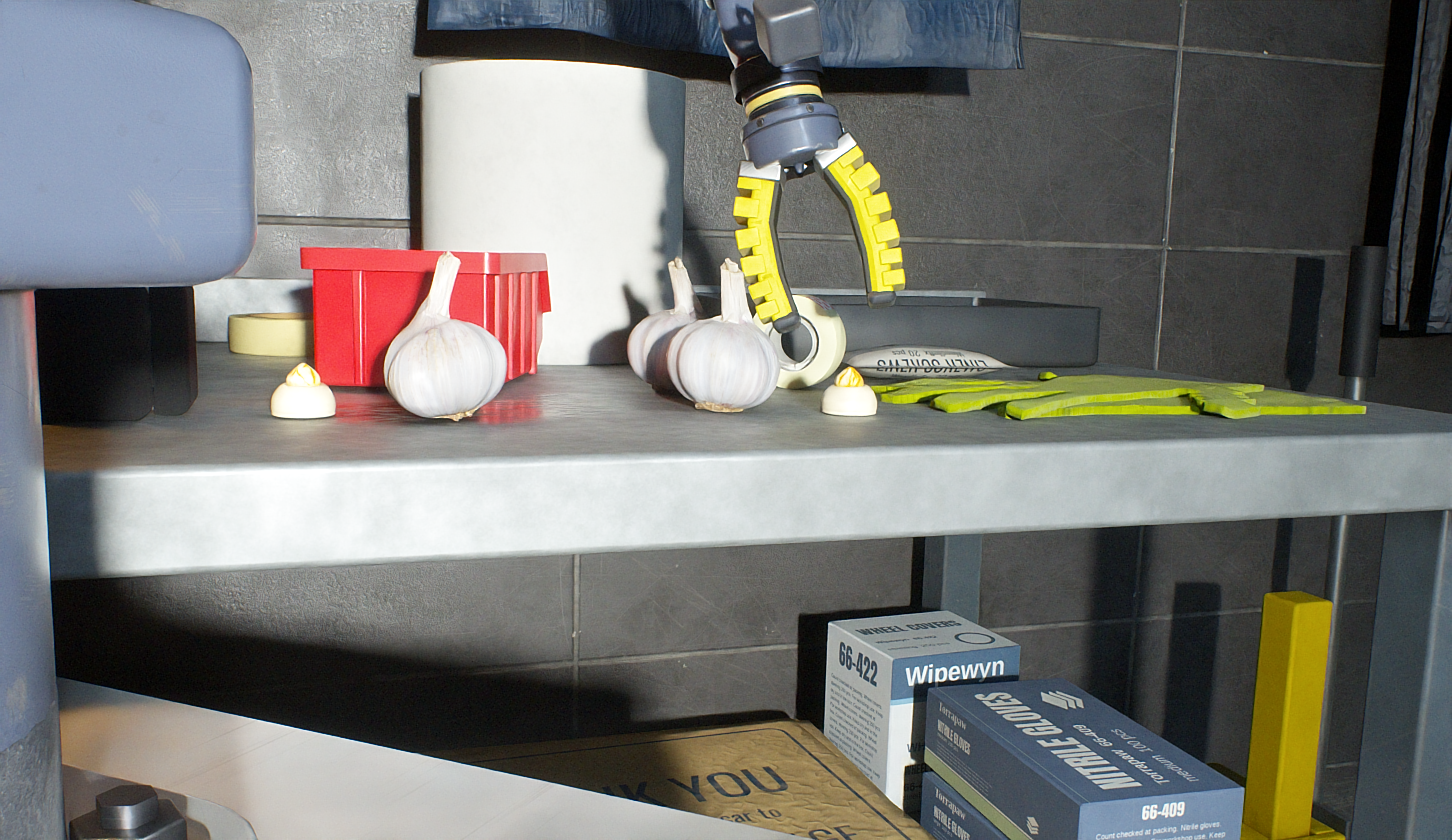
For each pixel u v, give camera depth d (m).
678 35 0.950
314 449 0.496
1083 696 0.959
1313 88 1.339
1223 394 0.719
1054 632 1.341
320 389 0.580
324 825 0.340
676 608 1.202
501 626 1.151
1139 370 0.960
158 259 0.180
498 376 0.581
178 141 0.180
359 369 0.681
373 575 1.107
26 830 0.184
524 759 1.028
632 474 0.506
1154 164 1.292
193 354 0.596
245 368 0.800
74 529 0.445
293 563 0.471
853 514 0.540
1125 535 1.351
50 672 0.196
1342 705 1.485
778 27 0.549
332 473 0.470
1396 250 1.311
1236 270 1.344
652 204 0.897
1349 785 1.507
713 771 1.014
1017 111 1.234
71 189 0.165
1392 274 1.316
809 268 1.191
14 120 0.157
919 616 1.125
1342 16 1.336
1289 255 1.362
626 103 0.869
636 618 1.191
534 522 0.497
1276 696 1.088
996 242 1.249
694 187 1.144
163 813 0.221
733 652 1.227
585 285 0.874
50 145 0.162
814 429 0.590
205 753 0.385
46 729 0.192
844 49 0.992
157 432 0.528
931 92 1.203
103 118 0.168
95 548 0.448
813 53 0.561
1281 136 1.335
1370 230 1.391
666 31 0.946
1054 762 0.831
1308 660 1.078
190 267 0.187
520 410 0.625
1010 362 0.951
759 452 0.524
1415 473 0.635
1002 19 1.020
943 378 0.764
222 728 0.405
